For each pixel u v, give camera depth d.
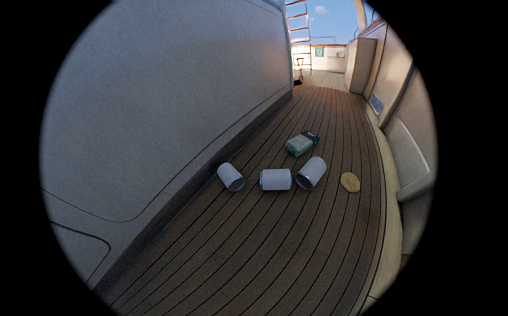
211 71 0.288
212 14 0.171
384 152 0.257
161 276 0.209
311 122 0.576
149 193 0.276
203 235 0.321
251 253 0.247
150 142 0.241
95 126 0.115
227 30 0.237
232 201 0.393
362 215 0.187
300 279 0.153
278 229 0.277
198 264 0.245
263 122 0.663
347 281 0.092
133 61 0.125
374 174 0.239
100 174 0.145
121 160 0.187
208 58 0.257
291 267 0.185
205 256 0.264
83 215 0.102
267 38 0.377
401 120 0.172
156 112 0.225
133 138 0.200
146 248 0.298
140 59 0.134
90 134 0.109
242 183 0.416
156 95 0.207
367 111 0.475
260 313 0.108
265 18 0.297
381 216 0.146
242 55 0.337
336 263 0.142
